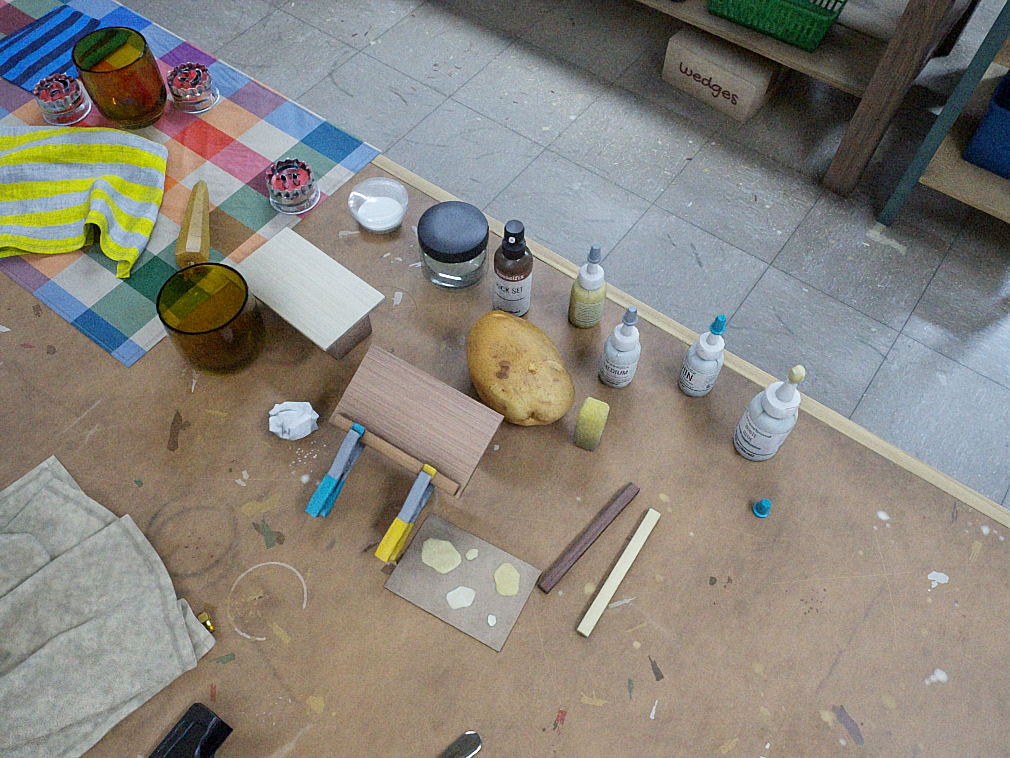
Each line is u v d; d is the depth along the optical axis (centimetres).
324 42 217.9
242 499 67.8
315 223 83.8
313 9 225.3
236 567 64.7
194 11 224.2
